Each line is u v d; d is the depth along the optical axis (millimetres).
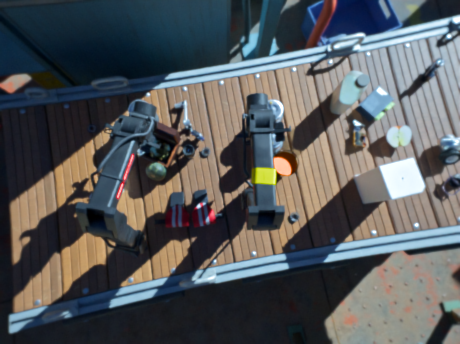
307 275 1738
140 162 1216
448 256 1767
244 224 1183
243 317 1699
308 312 1708
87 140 1227
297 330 1684
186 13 1232
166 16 1230
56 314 1063
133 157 841
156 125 933
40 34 1231
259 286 1725
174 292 1174
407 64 1295
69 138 1228
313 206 1196
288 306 1711
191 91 1266
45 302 1132
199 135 1184
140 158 1218
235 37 1968
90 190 1196
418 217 1194
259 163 781
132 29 1269
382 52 1300
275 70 1287
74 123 1238
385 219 1191
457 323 1705
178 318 1695
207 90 1268
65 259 1155
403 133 1203
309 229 1190
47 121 1249
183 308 1703
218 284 1725
